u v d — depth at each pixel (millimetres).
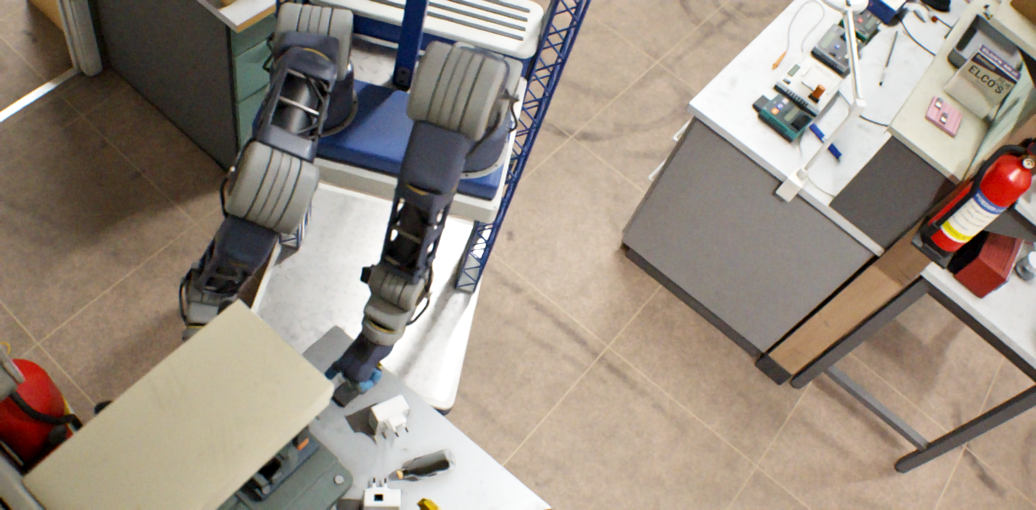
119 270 2437
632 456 2496
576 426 2508
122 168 2615
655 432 2553
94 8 2579
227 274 1193
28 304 2314
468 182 1438
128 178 2601
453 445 1509
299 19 1264
